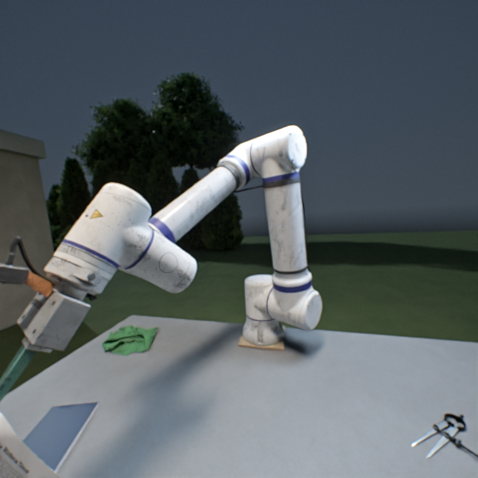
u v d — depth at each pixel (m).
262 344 1.006
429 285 4.122
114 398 0.773
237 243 9.498
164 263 0.465
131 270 0.452
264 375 0.843
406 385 0.759
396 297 3.661
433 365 0.847
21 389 0.840
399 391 0.736
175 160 11.354
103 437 0.635
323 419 0.652
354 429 0.618
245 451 0.576
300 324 0.860
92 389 0.820
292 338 1.080
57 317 0.320
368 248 8.238
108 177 11.281
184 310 3.609
